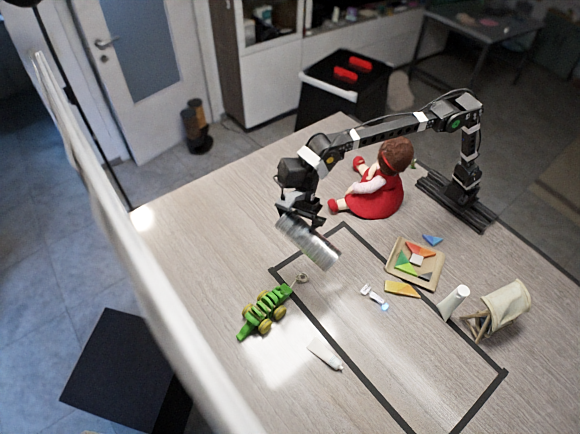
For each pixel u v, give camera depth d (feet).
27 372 5.534
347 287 3.657
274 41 7.968
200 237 4.048
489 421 2.802
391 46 10.877
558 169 9.176
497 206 8.216
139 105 7.854
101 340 4.559
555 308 3.489
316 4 8.627
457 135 10.010
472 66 13.058
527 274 3.769
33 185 8.491
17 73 11.058
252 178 4.692
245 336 3.257
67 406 5.235
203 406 0.965
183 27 7.567
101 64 6.561
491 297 3.022
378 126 2.728
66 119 1.823
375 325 3.393
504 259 3.900
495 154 9.505
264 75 8.498
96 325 4.694
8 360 5.636
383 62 8.116
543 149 9.769
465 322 3.410
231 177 4.699
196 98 8.752
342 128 5.441
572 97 12.061
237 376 3.069
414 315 3.462
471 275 3.763
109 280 6.785
